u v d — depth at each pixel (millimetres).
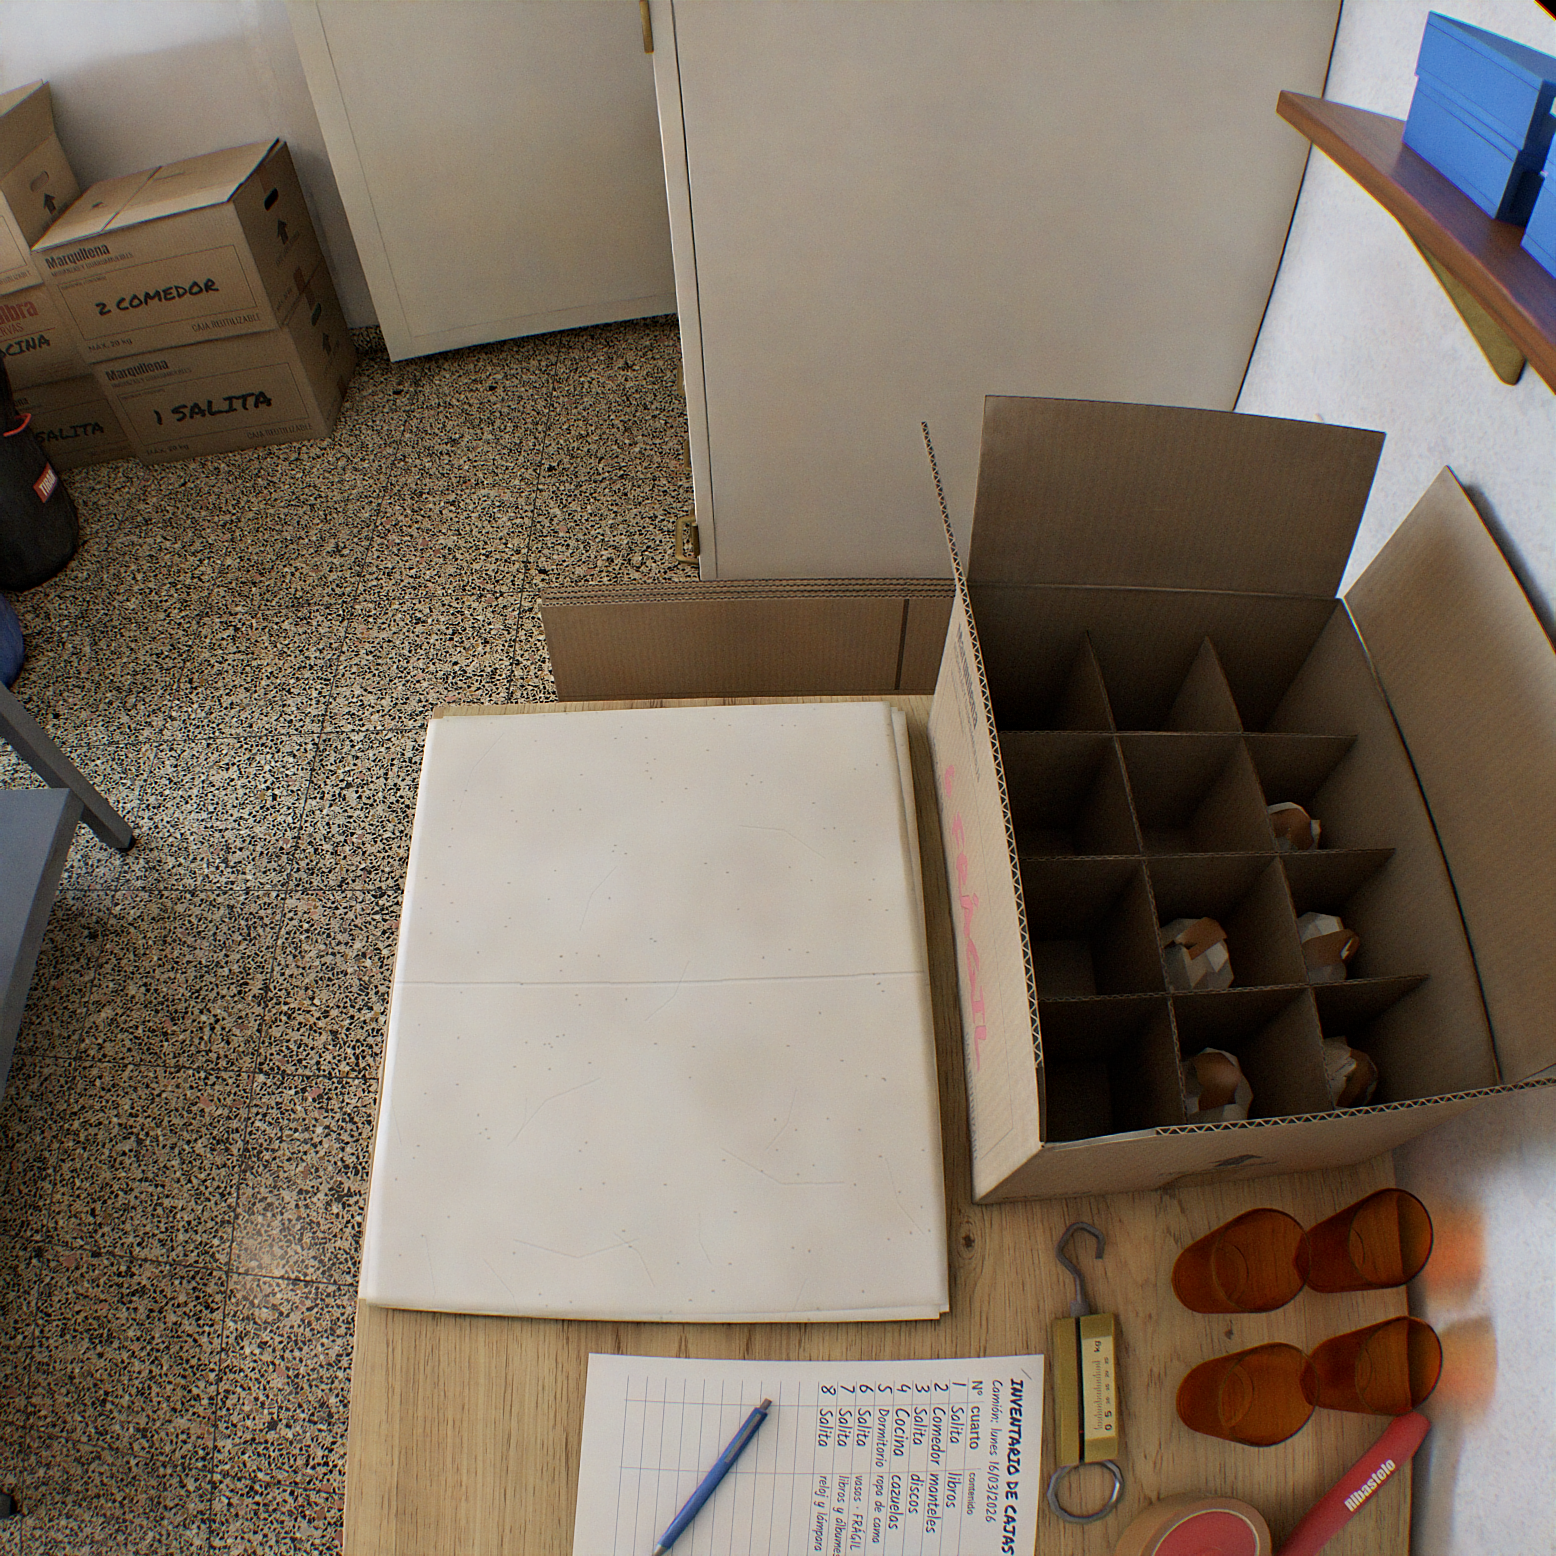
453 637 1997
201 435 2340
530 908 817
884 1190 683
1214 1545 495
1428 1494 518
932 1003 770
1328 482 624
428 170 1968
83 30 1630
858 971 767
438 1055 762
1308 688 762
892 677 1284
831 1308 646
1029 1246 670
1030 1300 650
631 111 1907
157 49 1716
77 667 2073
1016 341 892
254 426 2328
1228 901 712
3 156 1618
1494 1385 486
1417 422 613
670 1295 660
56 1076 1601
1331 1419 565
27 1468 1253
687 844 833
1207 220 736
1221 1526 503
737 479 1081
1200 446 620
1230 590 706
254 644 2044
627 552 2072
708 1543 584
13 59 1657
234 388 2220
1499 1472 446
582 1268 675
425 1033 771
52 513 2112
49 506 2095
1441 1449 522
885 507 1104
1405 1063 611
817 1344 652
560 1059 753
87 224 1810
